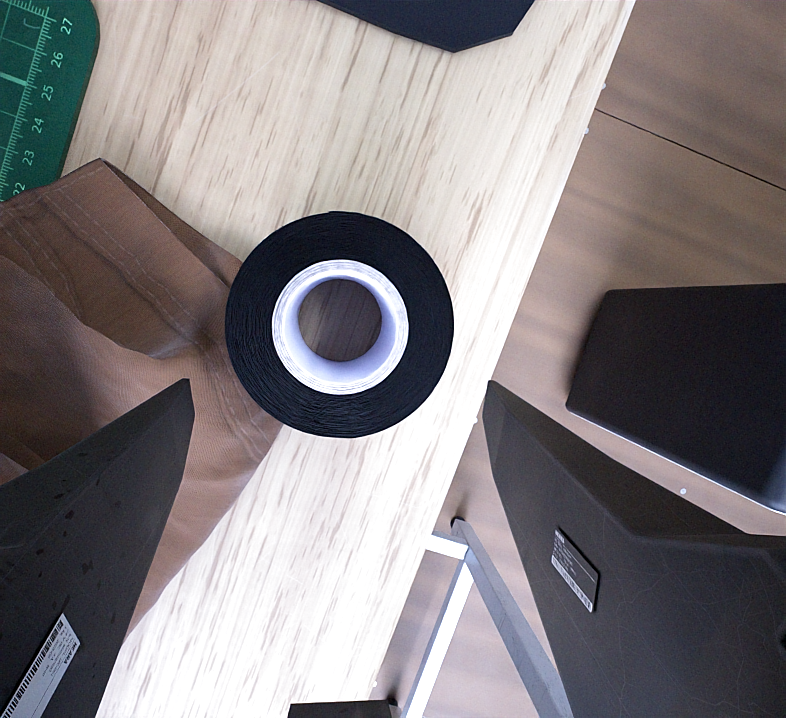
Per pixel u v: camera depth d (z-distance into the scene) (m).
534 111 0.182
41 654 0.074
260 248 0.131
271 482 0.190
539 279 1.001
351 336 0.186
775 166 1.012
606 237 1.002
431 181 0.182
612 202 0.994
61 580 0.078
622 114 0.976
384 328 0.173
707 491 1.083
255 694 0.199
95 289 0.174
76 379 0.161
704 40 0.972
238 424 0.168
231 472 0.172
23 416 0.167
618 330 0.899
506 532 1.058
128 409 0.162
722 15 0.969
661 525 0.078
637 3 0.954
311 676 0.200
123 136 0.172
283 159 0.177
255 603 0.195
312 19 0.172
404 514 0.195
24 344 0.164
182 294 0.172
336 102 0.176
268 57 0.172
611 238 1.003
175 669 0.195
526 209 0.185
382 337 0.172
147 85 0.170
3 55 0.163
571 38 0.180
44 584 0.074
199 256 0.174
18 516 0.074
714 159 1.002
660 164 0.993
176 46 0.170
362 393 0.138
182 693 0.197
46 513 0.075
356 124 0.177
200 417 0.162
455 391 0.191
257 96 0.174
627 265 1.011
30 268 0.169
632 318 0.868
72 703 0.083
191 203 0.176
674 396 0.711
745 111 0.994
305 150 0.177
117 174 0.166
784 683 0.052
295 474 0.190
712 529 0.077
